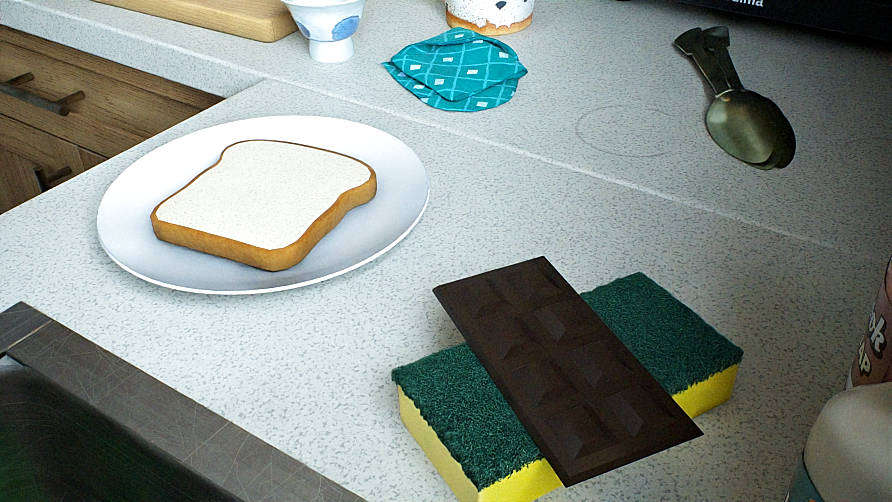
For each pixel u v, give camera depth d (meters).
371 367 0.420
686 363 0.374
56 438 0.429
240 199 0.507
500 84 0.677
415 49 0.717
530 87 0.677
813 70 0.693
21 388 0.416
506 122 0.629
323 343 0.435
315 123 0.594
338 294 0.468
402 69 0.691
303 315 0.454
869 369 0.307
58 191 0.562
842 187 0.547
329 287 0.473
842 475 0.257
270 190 0.515
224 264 0.484
